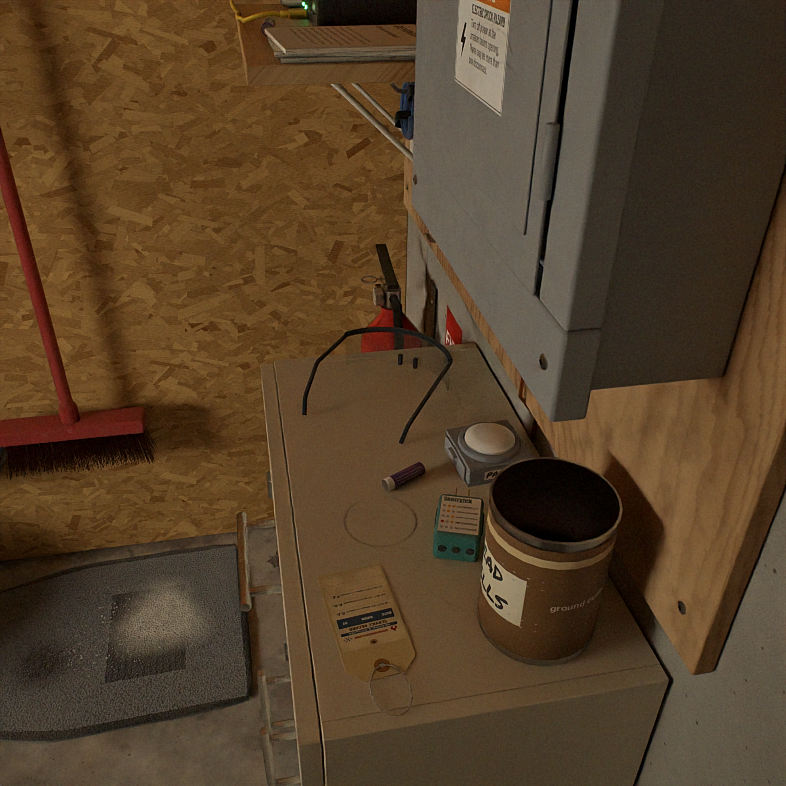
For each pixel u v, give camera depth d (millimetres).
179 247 1383
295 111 1294
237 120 1283
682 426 527
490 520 586
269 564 1713
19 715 1382
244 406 1598
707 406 495
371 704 587
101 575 1666
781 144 392
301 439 871
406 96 1130
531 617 588
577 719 614
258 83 742
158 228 1357
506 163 464
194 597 1623
